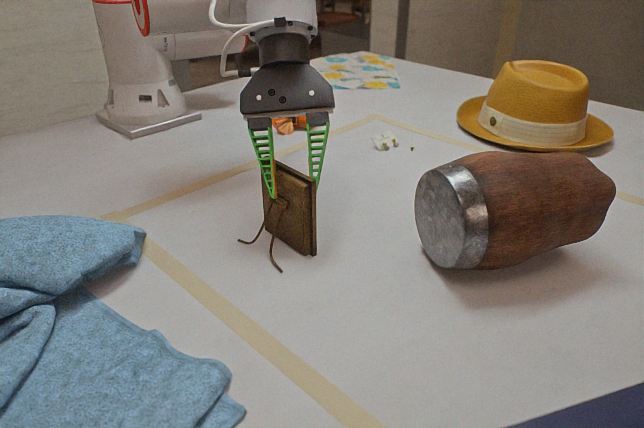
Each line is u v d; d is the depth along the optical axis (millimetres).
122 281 552
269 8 526
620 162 818
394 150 861
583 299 525
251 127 557
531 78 881
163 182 758
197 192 731
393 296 530
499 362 451
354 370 444
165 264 579
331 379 435
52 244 502
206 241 620
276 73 551
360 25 2978
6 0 1173
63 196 721
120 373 424
